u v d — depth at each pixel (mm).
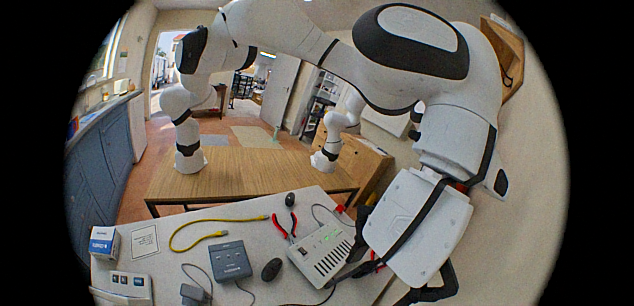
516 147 124
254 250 346
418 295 102
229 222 380
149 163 1118
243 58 260
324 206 585
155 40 798
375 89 144
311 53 193
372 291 343
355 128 844
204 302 177
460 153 78
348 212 1829
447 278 88
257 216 439
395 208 138
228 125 2738
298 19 142
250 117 3603
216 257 259
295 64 2572
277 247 380
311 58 201
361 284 357
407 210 125
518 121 118
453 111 79
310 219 511
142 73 1051
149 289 120
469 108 68
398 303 115
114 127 417
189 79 279
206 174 577
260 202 491
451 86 74
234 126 2785
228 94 2828
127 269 109
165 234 250
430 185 110
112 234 109
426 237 104
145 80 1209
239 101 4927
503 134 213
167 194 400
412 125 1533
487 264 94
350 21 1447
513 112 148
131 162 884
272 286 286
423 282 95
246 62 277
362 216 200
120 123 509
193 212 346
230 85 2715
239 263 274
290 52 190
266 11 112
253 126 3111
